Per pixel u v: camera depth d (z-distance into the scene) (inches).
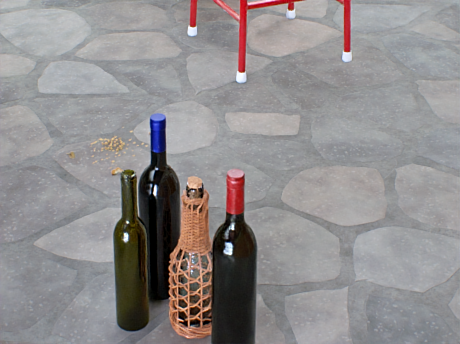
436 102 100.03
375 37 114.49
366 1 124.46
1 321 69.14
